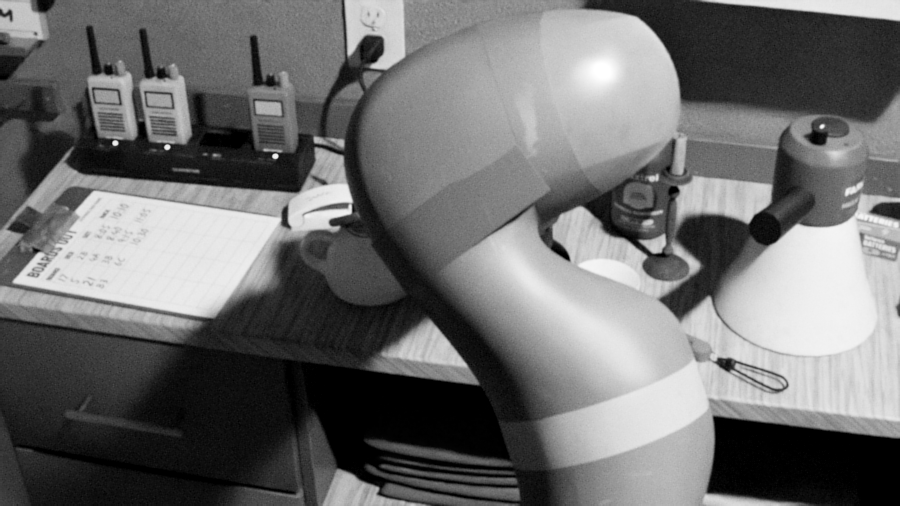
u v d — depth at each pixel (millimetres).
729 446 1629
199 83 1831
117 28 1805
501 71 759
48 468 1683
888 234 1551
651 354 771
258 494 1616
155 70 1834
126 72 1697
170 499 1662
